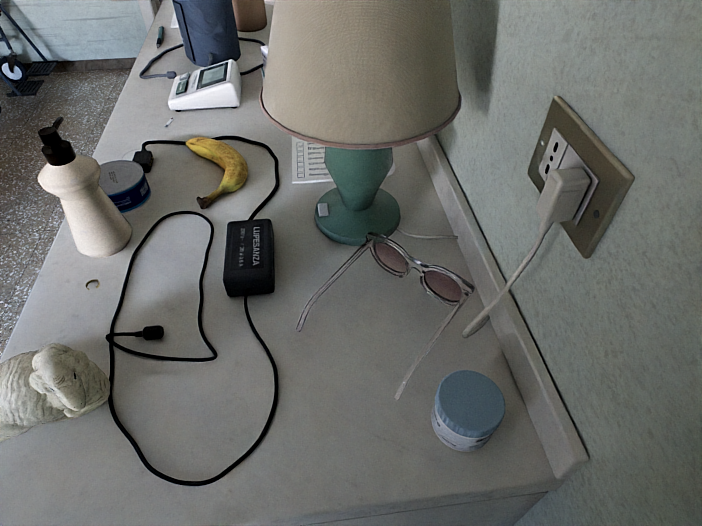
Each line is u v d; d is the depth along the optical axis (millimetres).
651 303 302
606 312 349
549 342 438
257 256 565
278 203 692
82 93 2829
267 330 533
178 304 559
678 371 284
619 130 317
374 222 635
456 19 602
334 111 438
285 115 467
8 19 2780
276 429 452
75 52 2962
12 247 1903
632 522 341
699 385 270
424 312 551
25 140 2463
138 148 795
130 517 398
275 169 742
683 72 261
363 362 504
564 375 417
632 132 305
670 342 289
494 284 518
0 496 410
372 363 503
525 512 496
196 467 427
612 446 357
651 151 290
